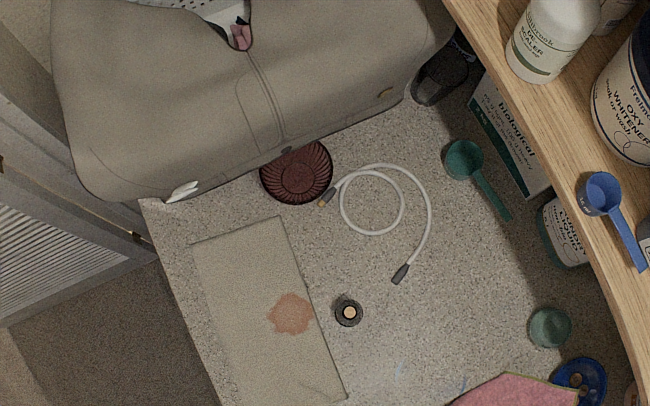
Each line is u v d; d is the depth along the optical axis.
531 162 0.758
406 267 0.806
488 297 0.804
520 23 0.462
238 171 0.751
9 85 0.700
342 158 0.860
